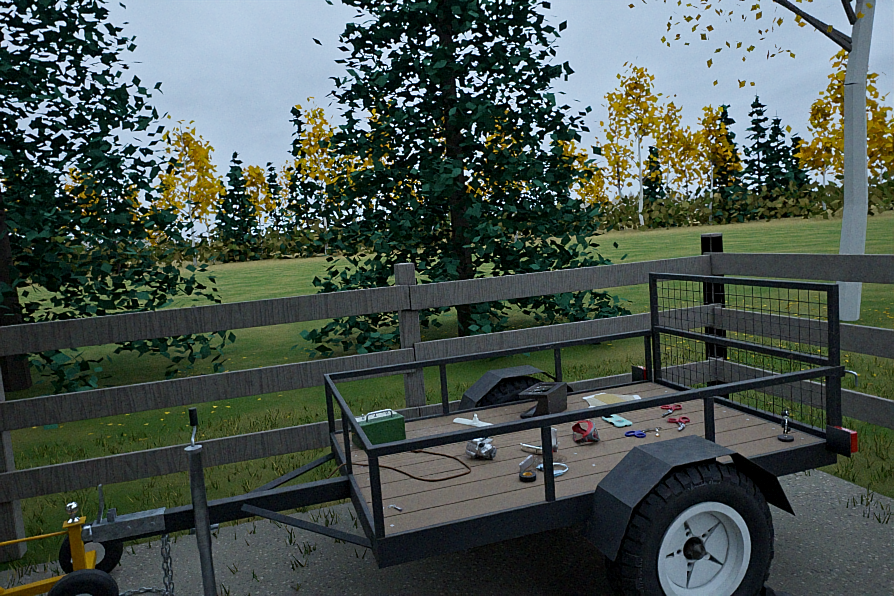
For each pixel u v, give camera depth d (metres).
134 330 3.234
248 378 3.413
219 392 3.374
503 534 2.114
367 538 2.124
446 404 3.300
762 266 3.805
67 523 2.649
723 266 4.119
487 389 3.411
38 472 3.150
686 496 2.068
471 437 2.058
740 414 2.948
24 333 3.093
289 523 2.279
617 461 2.498
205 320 3.330
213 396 3.367
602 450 2.630
